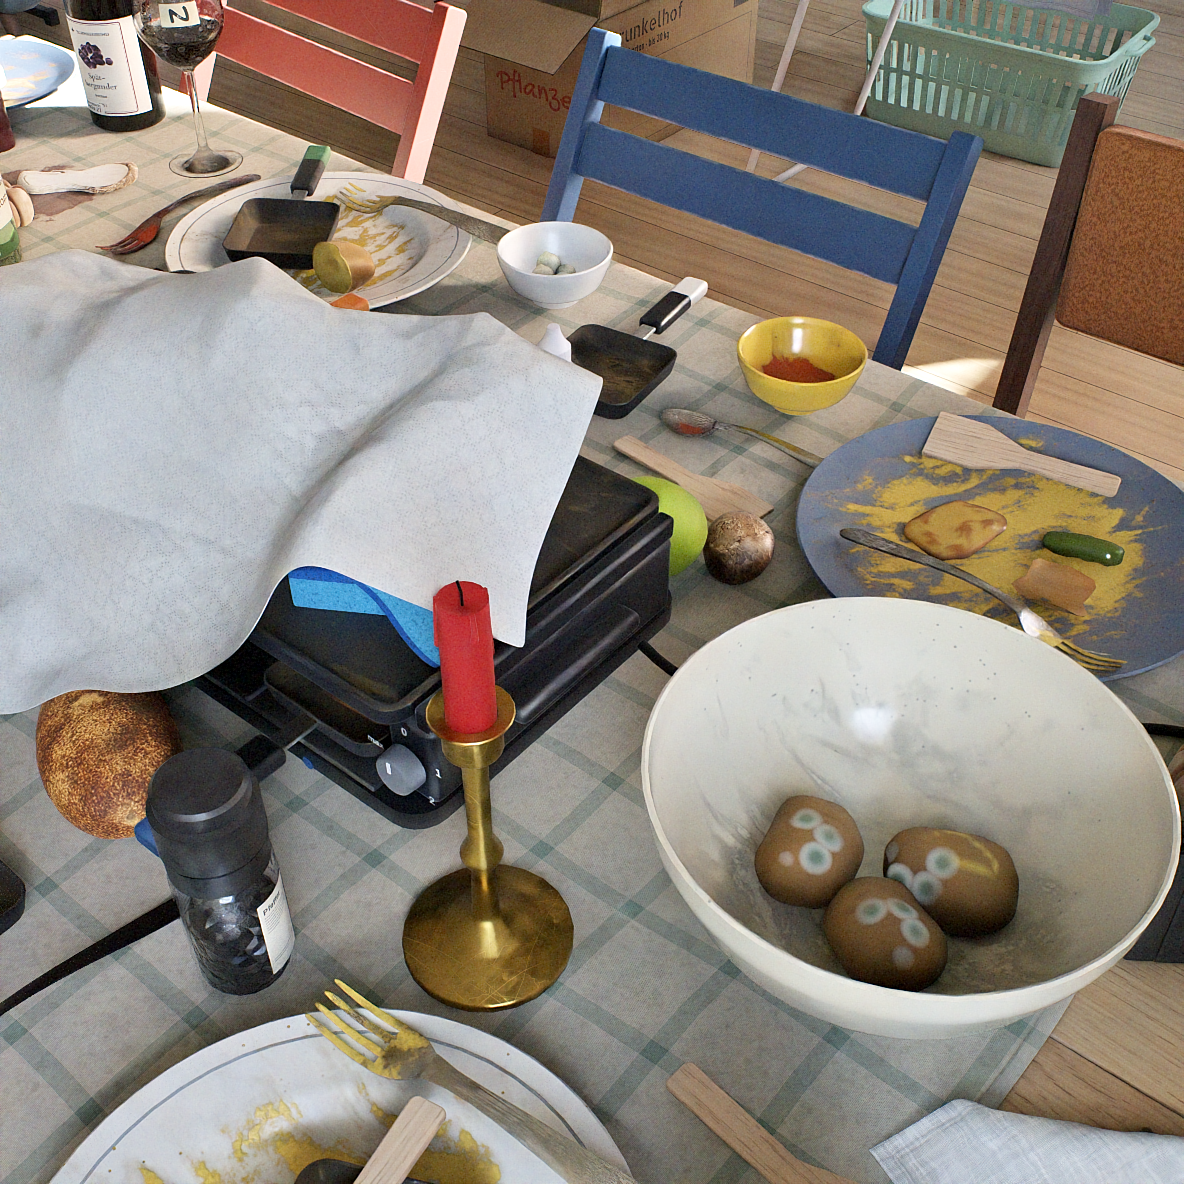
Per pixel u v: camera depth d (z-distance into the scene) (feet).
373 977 2.217
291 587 2.384
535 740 2.510
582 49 9.555
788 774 2.425
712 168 4.557
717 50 10.567
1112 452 3.167
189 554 2.445
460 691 1.854
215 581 2.402
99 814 2.318
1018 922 2.214
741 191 4.511
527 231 3.838
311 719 2.405
